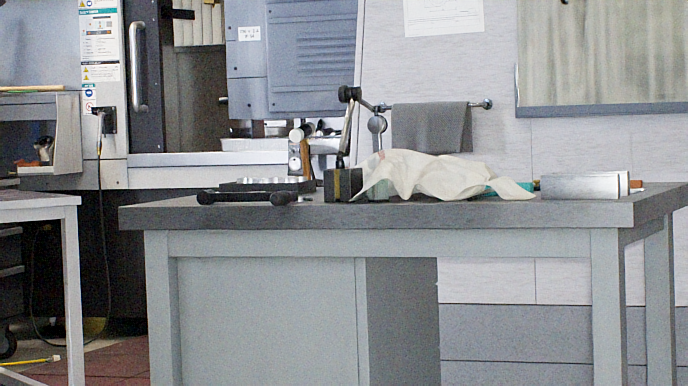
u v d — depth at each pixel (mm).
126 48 7377
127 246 7405
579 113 4156
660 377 3053
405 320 3041
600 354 2686
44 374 6480
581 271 4197
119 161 7373
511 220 2694
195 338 2991
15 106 7273
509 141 4243
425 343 3140
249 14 5025
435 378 3190
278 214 2843
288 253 2879
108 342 7395
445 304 4336
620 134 4138
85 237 7465
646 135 4114
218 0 7698
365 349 2873
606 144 4152
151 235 2969
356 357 2880
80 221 7467
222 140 7562
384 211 2772
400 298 3019
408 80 4330
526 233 2722
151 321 2980
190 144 8555
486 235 2747
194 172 7267
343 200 2853
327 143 6816
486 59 4250
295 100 4963
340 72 4899
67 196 4706
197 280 2982
